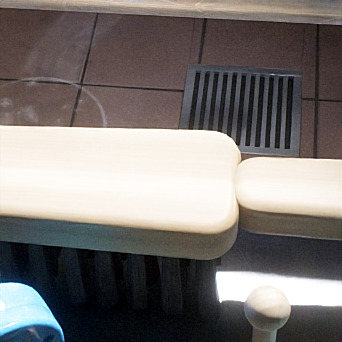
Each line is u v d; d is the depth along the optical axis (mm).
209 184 331
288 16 333
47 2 348
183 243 326
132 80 1648
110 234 329
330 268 378
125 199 330
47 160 344
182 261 363
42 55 1709
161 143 345
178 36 1709
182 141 345
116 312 374
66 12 1778
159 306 374
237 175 333
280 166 333
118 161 341
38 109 1623
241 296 374
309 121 1552
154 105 1604
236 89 1612
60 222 330
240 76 1631
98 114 1603
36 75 1677
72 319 374
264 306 243
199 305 363
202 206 325
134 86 1639
